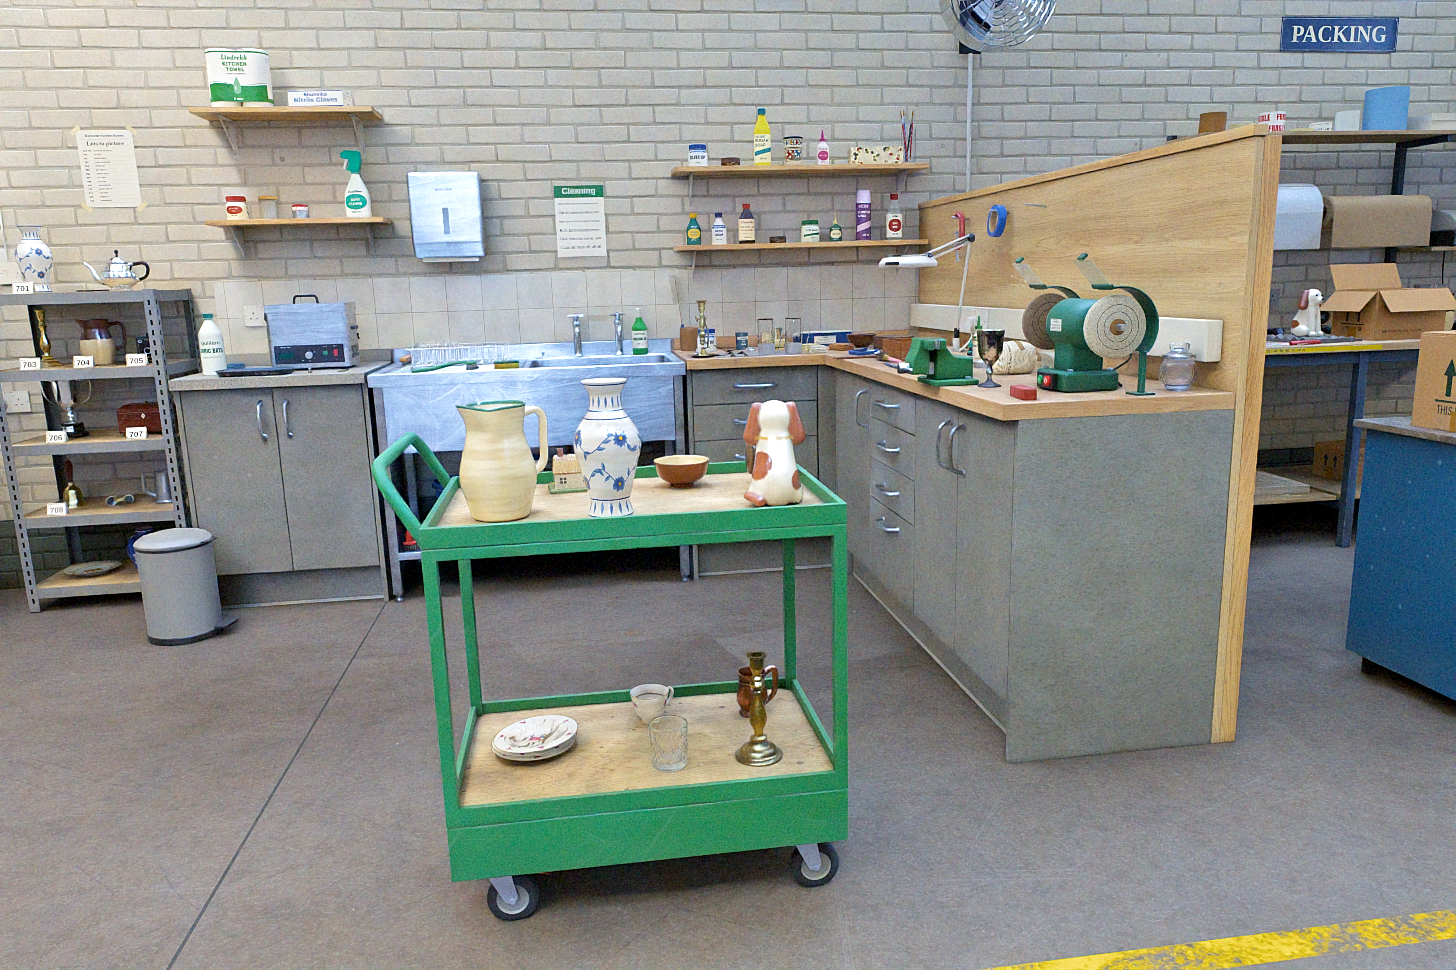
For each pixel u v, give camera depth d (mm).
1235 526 2534
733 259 4561
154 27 4052
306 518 3941
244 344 4324
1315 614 3597
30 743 2852
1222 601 2569
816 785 1971
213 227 4226
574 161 4383
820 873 2069
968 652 2802
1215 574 2551
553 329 4499
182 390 3747
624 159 4409
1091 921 1939
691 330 4483
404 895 2086
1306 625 3491
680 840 1952
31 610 4032
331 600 4081
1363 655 3031
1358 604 3039
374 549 4003
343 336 3999
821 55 4443
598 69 4324
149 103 4100
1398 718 2761
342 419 3888
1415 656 2838
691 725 2257
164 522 4428
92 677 3336
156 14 4042
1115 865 2119
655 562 4510
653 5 4303
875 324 4707
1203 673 2603
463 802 1949
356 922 2001
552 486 2191
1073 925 1929
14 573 4380
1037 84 4606
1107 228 3011
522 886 1974
